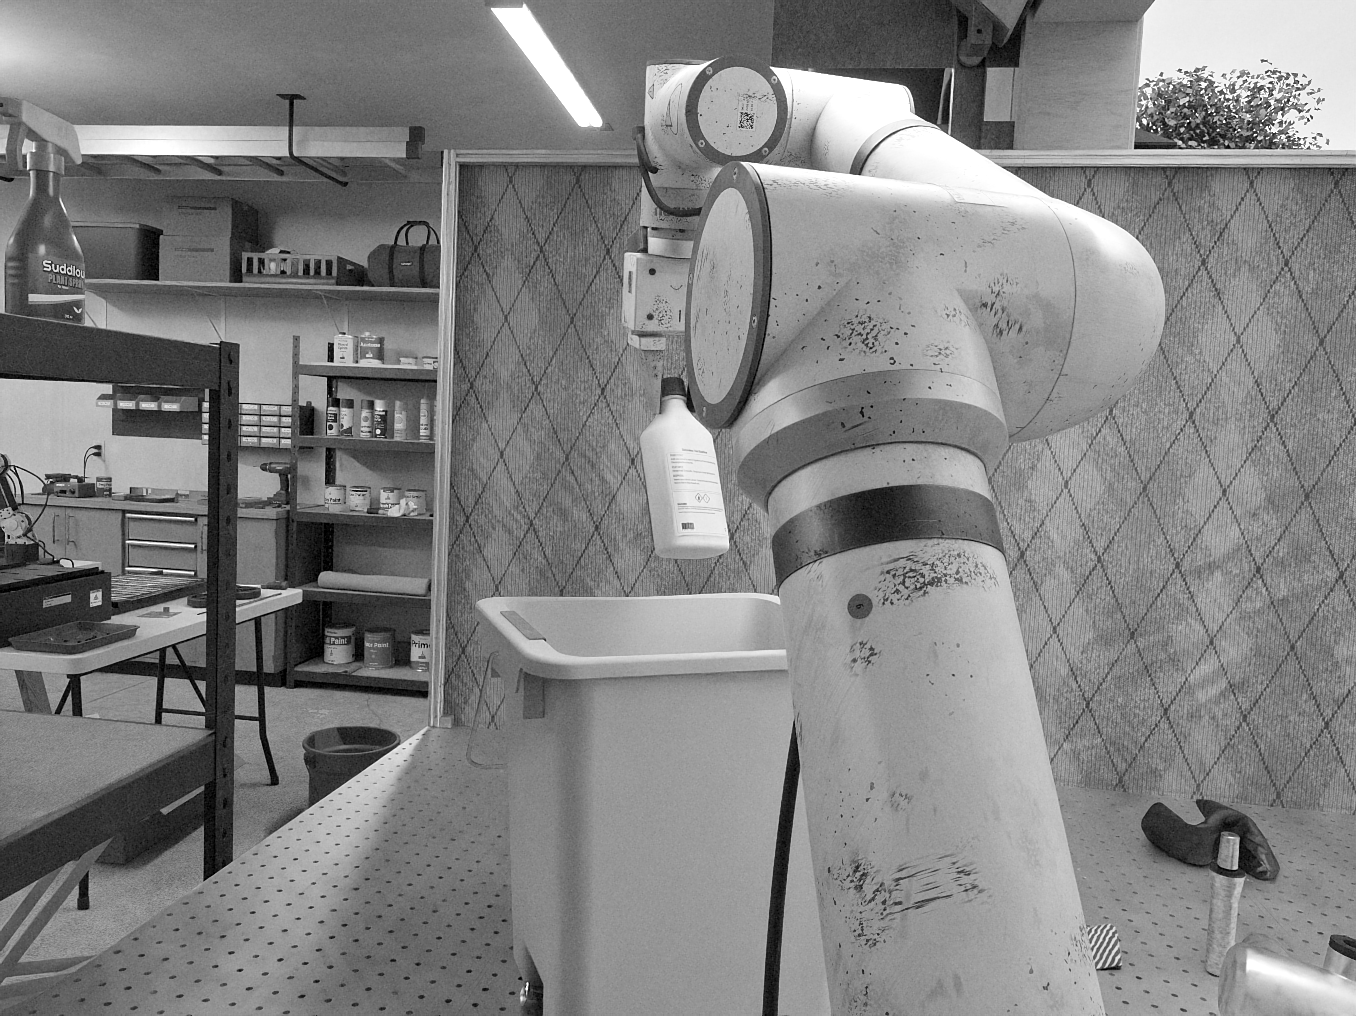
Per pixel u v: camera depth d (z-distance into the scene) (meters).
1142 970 0.997
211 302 5.522
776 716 0.823
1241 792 1.486
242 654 5.124
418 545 5.452
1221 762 1.488
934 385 0.383
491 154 1.594
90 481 5.698
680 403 0.960
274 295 5.355
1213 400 1.456
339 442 5.043
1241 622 1.470
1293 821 1.425
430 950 0.975
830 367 0.389
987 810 0.332
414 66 3.683
